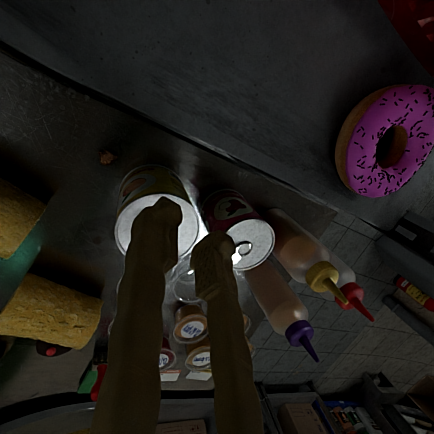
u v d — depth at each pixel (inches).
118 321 3.66
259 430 3.84
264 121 8.56
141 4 6.26
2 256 12.17
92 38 6.27
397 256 67.87
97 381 18.38
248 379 4.36
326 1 7.44
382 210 12.29
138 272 4.11
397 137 9.73
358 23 7.99
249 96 8.05
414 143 9.35
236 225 13.38
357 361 110.48
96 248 16.52
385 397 112.84
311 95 8.62
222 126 8.23
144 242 4.62
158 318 3.81
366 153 8.70
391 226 13.06
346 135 8.77
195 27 6.79
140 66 6.84
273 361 89.05
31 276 14.86
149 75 7.00
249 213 14.16
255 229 13.99
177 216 5.37
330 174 10.37
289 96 8.42
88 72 6.56
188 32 6.79
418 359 127.47
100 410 2.89
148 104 7.33
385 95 8.18
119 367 3.07
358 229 70.53
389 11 7.99
